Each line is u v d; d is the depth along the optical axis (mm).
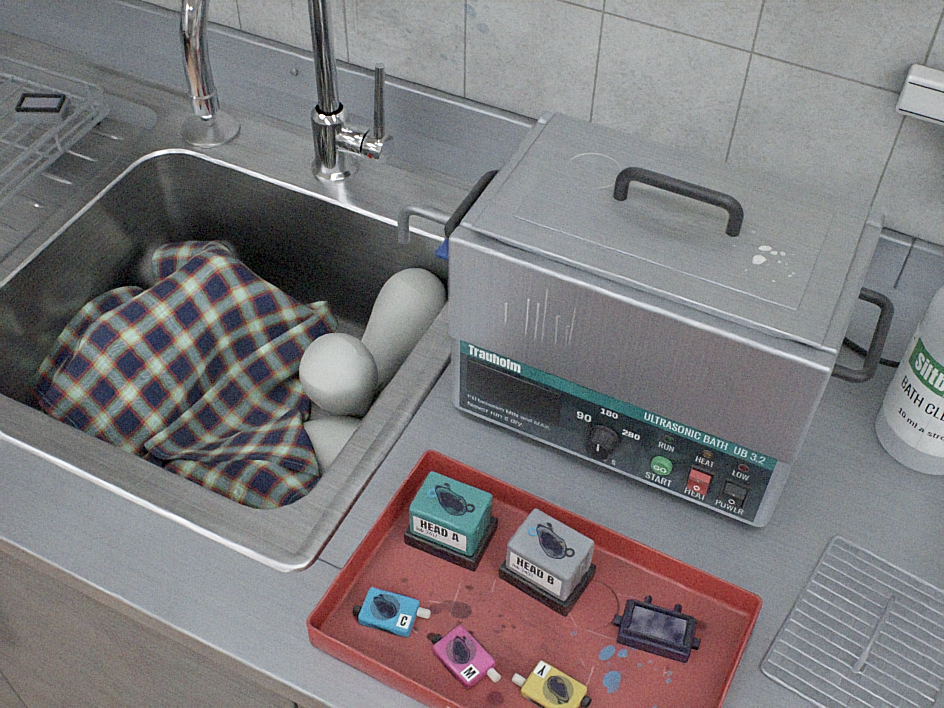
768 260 786
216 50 1311
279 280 1300
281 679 809
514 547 825
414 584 860
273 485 1022
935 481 939
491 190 849
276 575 868
